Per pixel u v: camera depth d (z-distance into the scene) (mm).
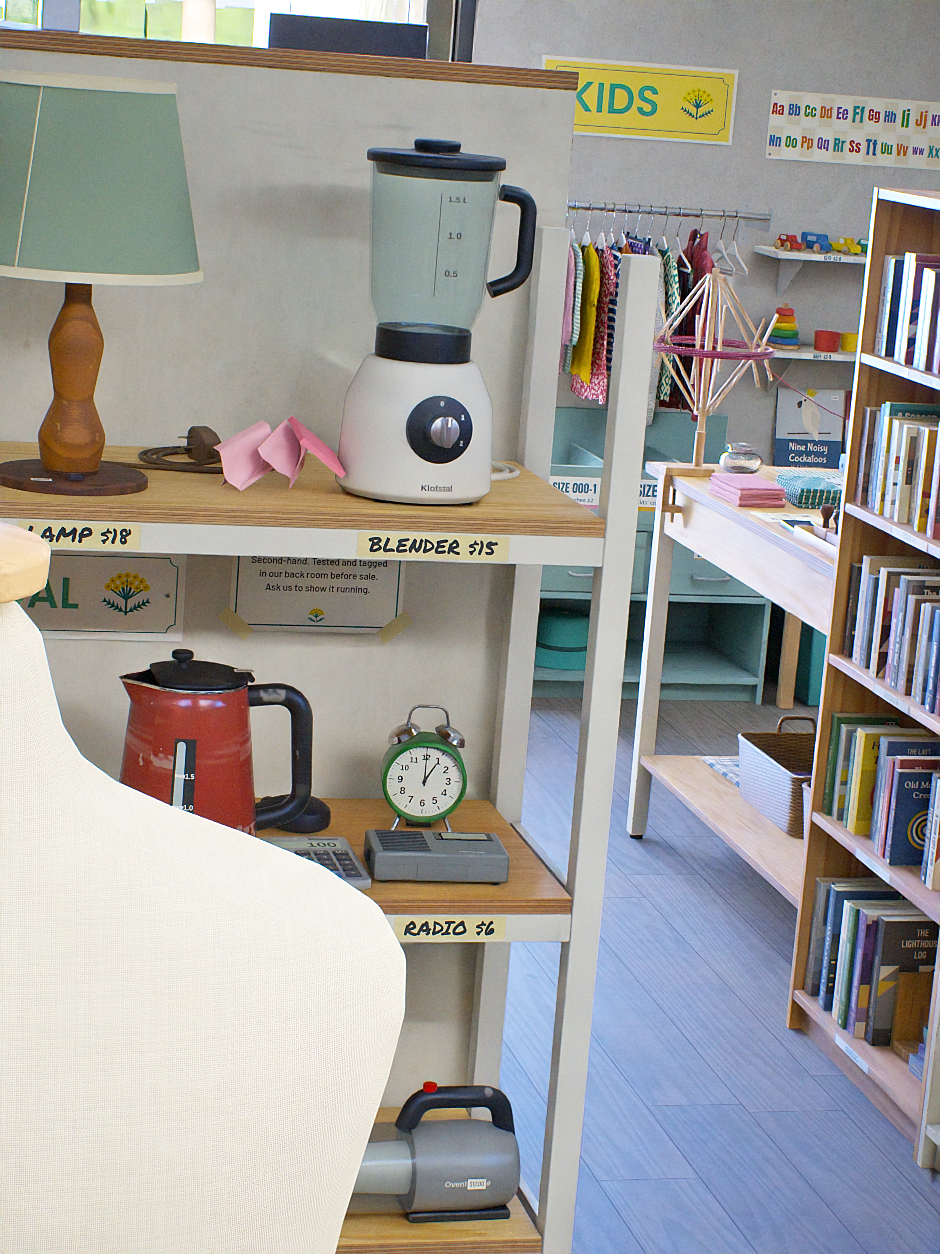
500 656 3363
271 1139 930
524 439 3254
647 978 5572
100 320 3161
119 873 921
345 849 3058
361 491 2922
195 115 3134
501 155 3226
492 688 3370
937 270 4825
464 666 3356
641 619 8392
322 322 3221
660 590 6420
